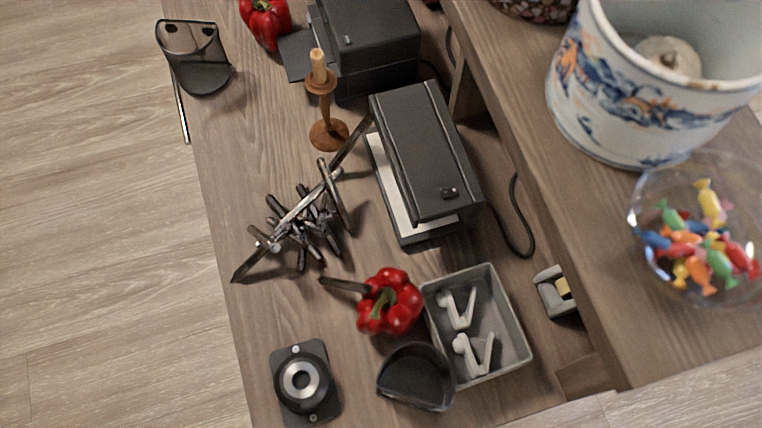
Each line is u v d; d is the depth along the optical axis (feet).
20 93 6.383
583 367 2.075
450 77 2.956
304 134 2.822
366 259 2.578
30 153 6.096
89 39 6.673
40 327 5.392
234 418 5.096
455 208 2.328
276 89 2.921
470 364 2.318
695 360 1.708
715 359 1.709
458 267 2.566
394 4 2.643
